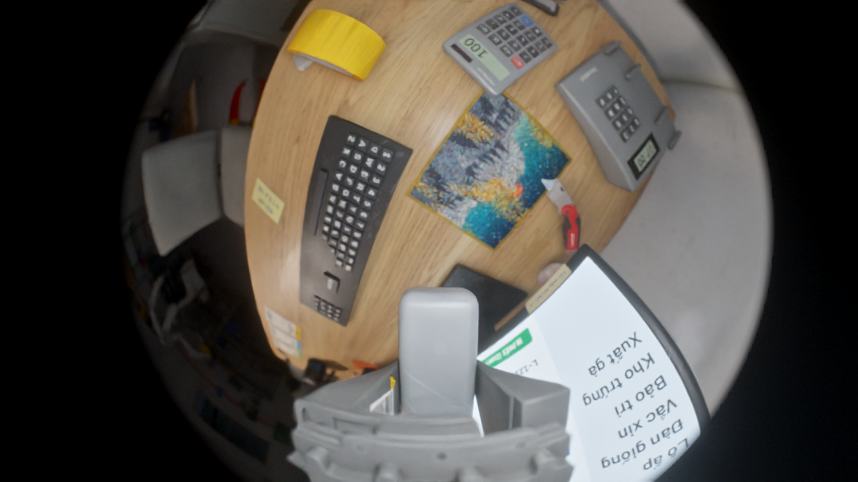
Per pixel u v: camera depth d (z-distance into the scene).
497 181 0.277
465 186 0.280
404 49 0.189
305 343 0.499
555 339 0.179
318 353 0.526
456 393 0.086
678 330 0.125
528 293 0.387
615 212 0.305
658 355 0.069
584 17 0.141
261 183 0.256
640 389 0.065
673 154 0.212
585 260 0.195
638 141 0.187
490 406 0.067
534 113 0.232
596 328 0.142
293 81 0.189
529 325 0.226
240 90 0.606
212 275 1.303
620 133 0.190
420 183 0.276
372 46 0.137
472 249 0.330
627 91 0.168
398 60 0.196
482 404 0.078
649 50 0.165
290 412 1.936
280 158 0.243
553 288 0.223
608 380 0.098
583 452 0.061
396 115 0.232
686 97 0.145
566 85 0.193
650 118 0.168
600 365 0.115
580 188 0.283
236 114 0.675
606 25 0.138
